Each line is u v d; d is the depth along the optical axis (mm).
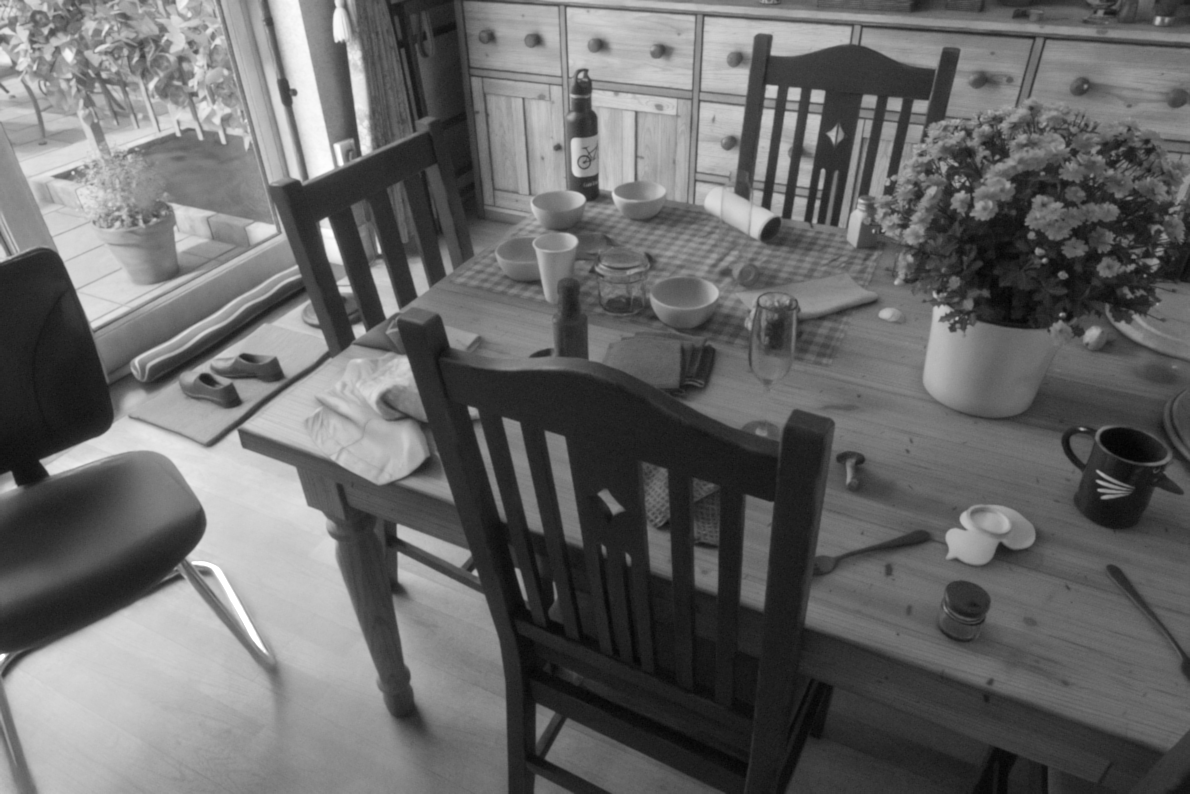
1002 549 966
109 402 1635
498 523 996
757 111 1790
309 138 3091
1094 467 978
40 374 1536
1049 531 988
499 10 3140
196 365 2752
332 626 1842
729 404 1218
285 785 1538
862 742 1581
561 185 3437
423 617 1857
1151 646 849
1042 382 1245
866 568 946
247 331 2931
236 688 1715
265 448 1192
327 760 1577
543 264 1435
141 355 2662
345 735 1620
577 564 1002
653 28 2910
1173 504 1021
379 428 1152
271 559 2016
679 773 1538
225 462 2332
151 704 1688
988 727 909
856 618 888
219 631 1838
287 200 1355
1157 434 1135
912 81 1637
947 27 2499
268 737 1620
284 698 1692
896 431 1155
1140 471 936
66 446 1622
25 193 2347
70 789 1542
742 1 2782
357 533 1332
